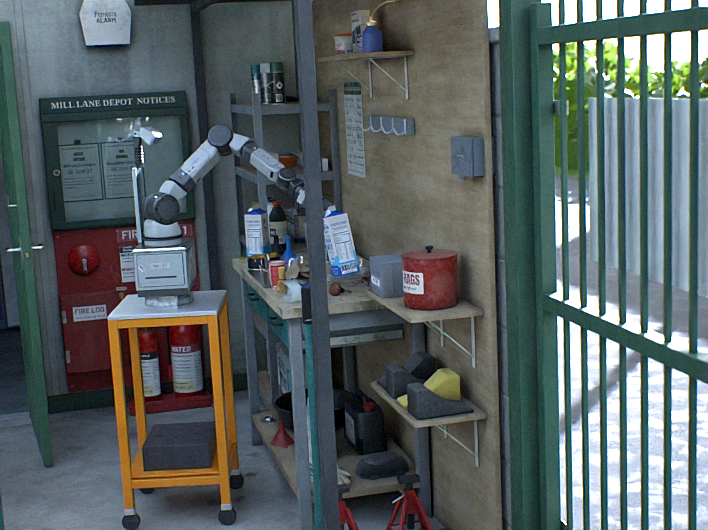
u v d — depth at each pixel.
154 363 5.815
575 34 2.903
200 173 4.268
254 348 5.136
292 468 4.429
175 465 4.306
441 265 3.550
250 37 5.853
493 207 3.489
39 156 5.676
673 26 2.438
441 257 3.547
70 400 5.908
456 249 3.743
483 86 3.367
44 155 5.681
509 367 3.437
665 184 2.562
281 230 5.278
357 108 4.823
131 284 5.881
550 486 3.373
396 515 4.306
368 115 4.616
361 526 4.218
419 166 4.055
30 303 4.912
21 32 5.556
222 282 6.022
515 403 3.416
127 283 5.874
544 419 3.334
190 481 4.252
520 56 3.202
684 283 2.585
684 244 2.569
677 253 2.603
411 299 3.595
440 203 3.862
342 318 4.048
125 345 5.924
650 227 2.714
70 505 4.581
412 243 4.227
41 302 5.793
